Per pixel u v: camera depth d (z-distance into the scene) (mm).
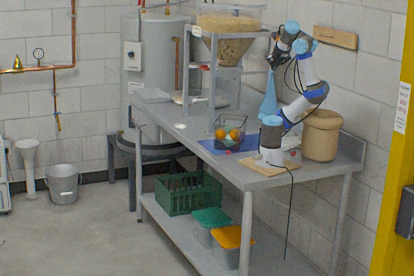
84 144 4236
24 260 3210
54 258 3259
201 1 2749
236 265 2858
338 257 2645
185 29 2897
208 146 2610
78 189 4240
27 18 3738
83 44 3983
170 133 2889
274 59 2460
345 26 2487
